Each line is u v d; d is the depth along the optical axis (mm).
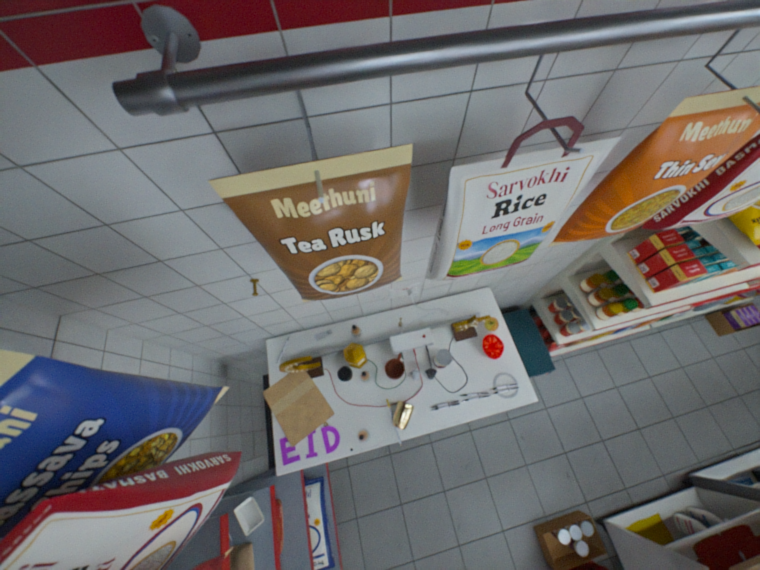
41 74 343
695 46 532
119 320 904
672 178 497
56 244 577
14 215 497
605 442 1994
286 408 1250
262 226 377
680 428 2031
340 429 1222
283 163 544
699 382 2162
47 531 252
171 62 316
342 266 477
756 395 2122
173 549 418
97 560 300
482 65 470
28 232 535
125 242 620
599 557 1734
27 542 241
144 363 1057
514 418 2058
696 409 2083
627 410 2080
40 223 525
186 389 456
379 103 485
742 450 1971
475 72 478
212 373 1472
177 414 439
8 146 401
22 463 281
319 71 303
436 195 742
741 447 1979
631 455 1961
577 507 1839
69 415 298
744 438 2003
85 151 435
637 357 2240
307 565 1300
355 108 483
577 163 440
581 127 379
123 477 319
